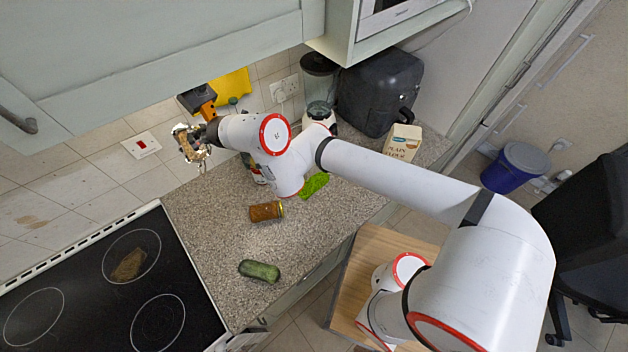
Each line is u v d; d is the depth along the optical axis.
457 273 0.267
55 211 0.708
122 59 0.342
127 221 0.866
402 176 0.395
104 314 0.705
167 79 0.392
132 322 0.693
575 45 1.410
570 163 1.740
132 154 0.738
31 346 0.661
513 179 1.773
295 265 0.782
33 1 0.259
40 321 0.696
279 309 1.216
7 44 0.267
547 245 0.271
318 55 0.779
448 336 0.242
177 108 0.744
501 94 1.273
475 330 0.222
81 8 0.285
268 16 0.440
